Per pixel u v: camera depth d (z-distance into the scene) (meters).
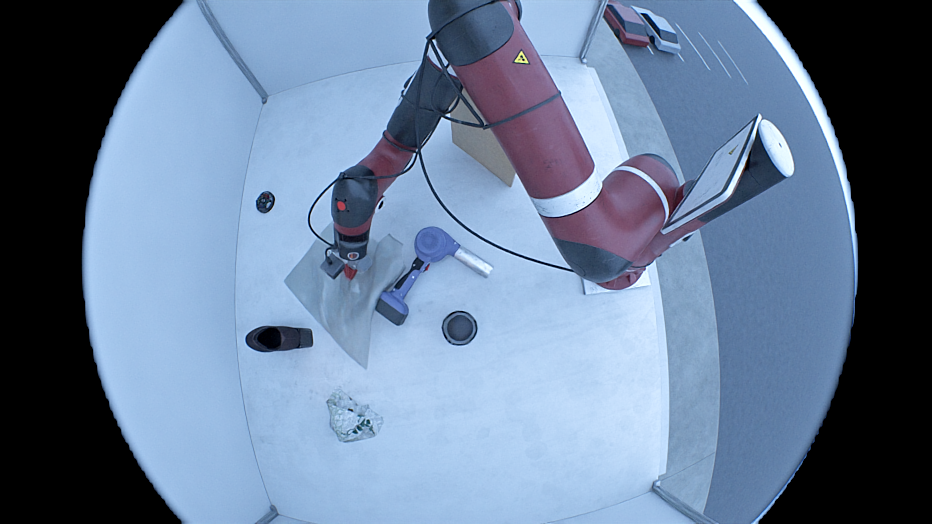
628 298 0.814
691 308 1.556
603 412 0.751
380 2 0.688
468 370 0.776
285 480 0.690
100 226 0.240
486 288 0.818
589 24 0.817
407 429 0.742
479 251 0.837
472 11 0.276
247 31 0.613
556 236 0.455
